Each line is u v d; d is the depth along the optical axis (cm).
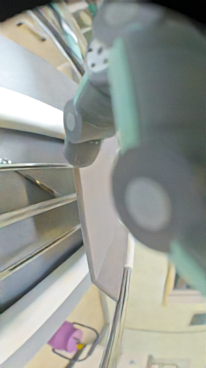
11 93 12.0
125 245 25.3
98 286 13.4
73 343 44.7
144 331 170.4
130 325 180.8
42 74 21.9
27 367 53.3
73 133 7.0
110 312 189.0
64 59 115.3
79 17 76.1
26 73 18.1
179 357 103.0
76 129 6.6
